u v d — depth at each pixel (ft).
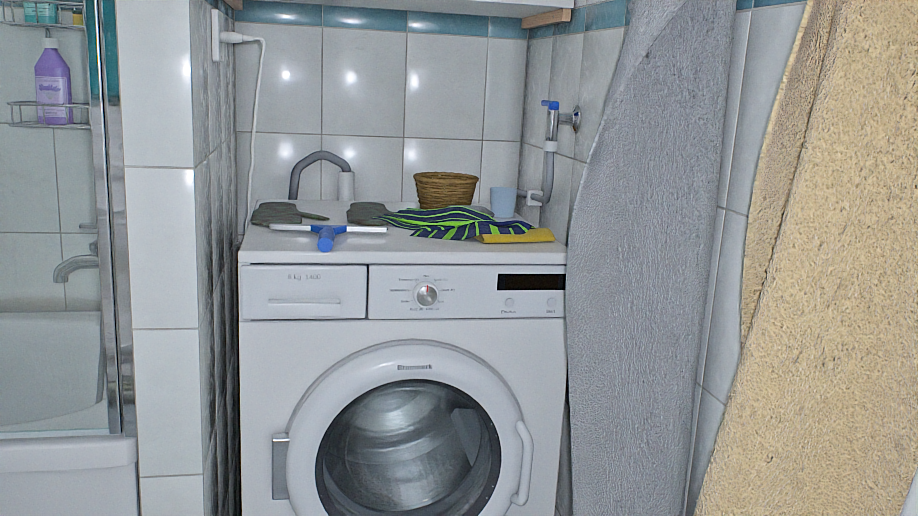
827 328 2.409
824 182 2.315
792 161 2.622
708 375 3.449
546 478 4.946
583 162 5.007
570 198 5.239
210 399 4.427
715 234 3.395
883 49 2.219
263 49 4.603
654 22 2.967
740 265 3.200
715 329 3.392
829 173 2.307
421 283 4.425
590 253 3.541
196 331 3.939
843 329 2.403
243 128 5.999
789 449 2.498
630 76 3.037
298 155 6.126
